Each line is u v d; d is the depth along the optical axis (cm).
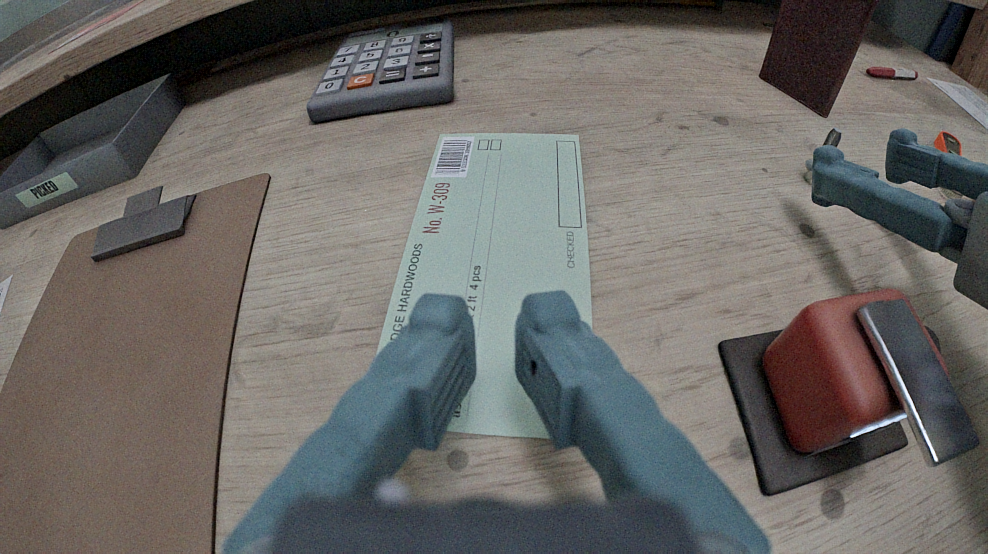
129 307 22.4
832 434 11.6
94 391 18.7
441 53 34.4
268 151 31.5
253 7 44.7
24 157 35.8
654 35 40.1
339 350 19.8
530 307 12.1
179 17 30.3
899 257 19.8
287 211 26.5
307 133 32.4
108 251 25.1
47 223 31.3
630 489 7.2
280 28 48.1
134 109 40.2
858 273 19.5
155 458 16.3
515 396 17.7
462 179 26.4
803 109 30.3
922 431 8.6
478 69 36.2
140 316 21.8
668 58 36.2
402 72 31.9
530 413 17.1
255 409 18.1
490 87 33.8
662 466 7.1
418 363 10.7
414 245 23.4
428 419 10.0
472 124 30.4
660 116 29.7
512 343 19.2
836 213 22.5
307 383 18.8
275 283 22.8
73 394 18.6
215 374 19.1
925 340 10.3
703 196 24.1
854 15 22.2
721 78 33.6
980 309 16.6
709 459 15.0
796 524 12.7
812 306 12.9
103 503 14.7
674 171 25.6
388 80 31.5
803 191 23.9
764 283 19.9
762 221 22.5
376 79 32.4
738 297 19.5
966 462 12.1
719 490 6.3
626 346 18.7
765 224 22.3
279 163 30.2
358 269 22.8
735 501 6.0
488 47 39.4
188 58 47.7
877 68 34.4
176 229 25.3
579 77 34.0
